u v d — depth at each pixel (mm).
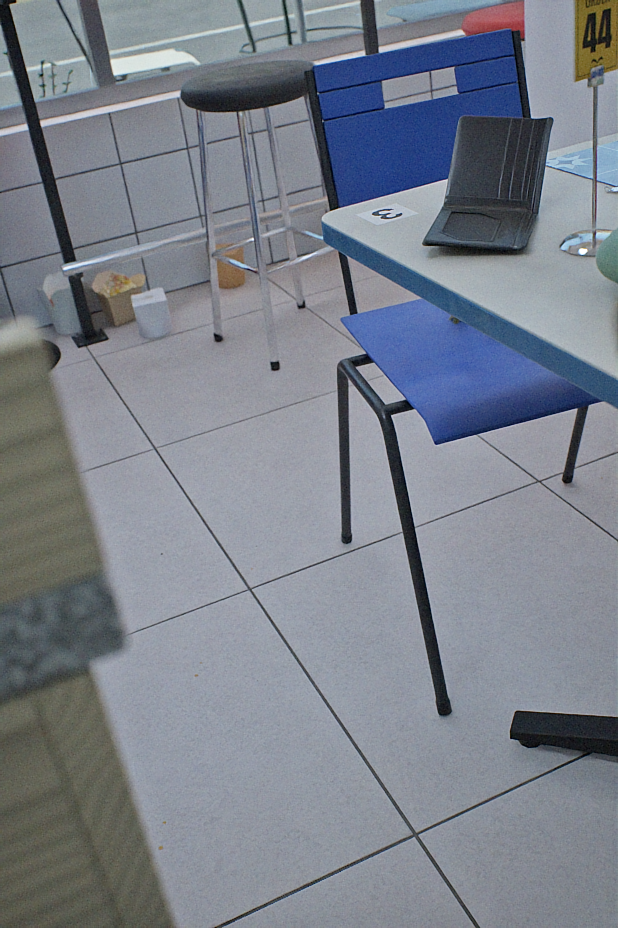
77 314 2849
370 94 1548
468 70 1573
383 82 3109
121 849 324
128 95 2911
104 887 329
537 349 785
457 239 947
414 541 1409
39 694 286
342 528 1842
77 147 2831
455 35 3140
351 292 1610
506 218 990
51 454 256
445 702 1463
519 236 952
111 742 304
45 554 268
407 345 1493
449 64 1564
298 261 2489
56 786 302
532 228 968
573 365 747
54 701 289
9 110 2802
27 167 2800
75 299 2802
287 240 2746
